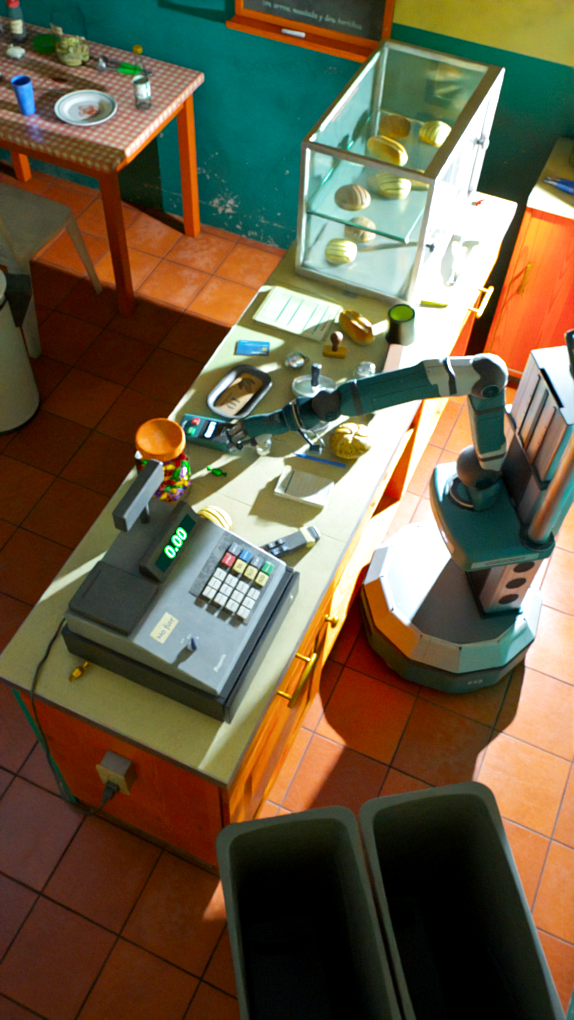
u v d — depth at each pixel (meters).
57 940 2.388
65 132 3.253
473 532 2.281
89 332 3.721
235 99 3.571
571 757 2.713
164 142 3.887
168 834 2.360
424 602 2.720
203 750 1.755
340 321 2.425
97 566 1.763
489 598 2.625
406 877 2.246
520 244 3.065
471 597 2.734
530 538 2.250
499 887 1.754
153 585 1.741
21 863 2.499
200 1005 2.308
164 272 3.949
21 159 4.207
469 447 2.254
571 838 2.574
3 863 2.498
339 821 1.728
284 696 1.955
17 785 2.625
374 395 1.955
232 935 1.605
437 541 2.850
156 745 1.759
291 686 2.140
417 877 2.252
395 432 2.240
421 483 3.304
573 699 2.822
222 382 2.303
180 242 4.070
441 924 2.193
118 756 1.955
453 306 2.513
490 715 2.785
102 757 2.041
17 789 2.618
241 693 1.765
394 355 2.345
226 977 2.346
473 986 1.992
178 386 3.557
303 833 1.793
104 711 1.797
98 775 2.194
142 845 2.535
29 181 4.307
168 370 3.606
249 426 1.996
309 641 2.146
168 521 1.807
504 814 2.609
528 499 2.247
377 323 2.466
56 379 3.563
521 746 2.729
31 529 3.147
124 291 3.675
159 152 3.941
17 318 3.098
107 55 3.568
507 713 2.790
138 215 4.176
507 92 3.085
